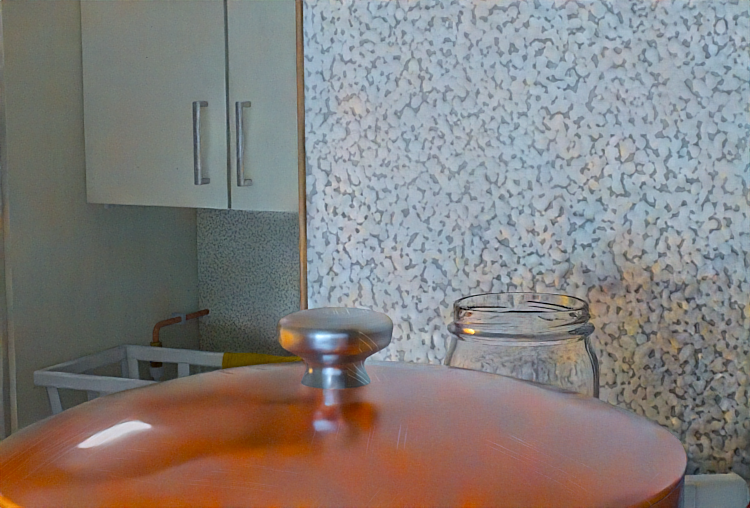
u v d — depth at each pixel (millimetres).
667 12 885
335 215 1001
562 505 471
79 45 3200
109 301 3325
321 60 993
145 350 3295
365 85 981
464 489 470
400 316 986
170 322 3472
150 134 3141
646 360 913
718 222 884
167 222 3495
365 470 476
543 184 932
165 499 469
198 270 3609
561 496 475
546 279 937
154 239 3455
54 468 506
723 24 871
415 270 978
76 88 3198
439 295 972
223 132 3059
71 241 3206
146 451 501
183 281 3559
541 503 469
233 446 494
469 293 962
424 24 957
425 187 968
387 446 491
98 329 3296
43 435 545
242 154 3002
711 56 876
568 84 918
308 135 1004
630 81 900
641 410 918
